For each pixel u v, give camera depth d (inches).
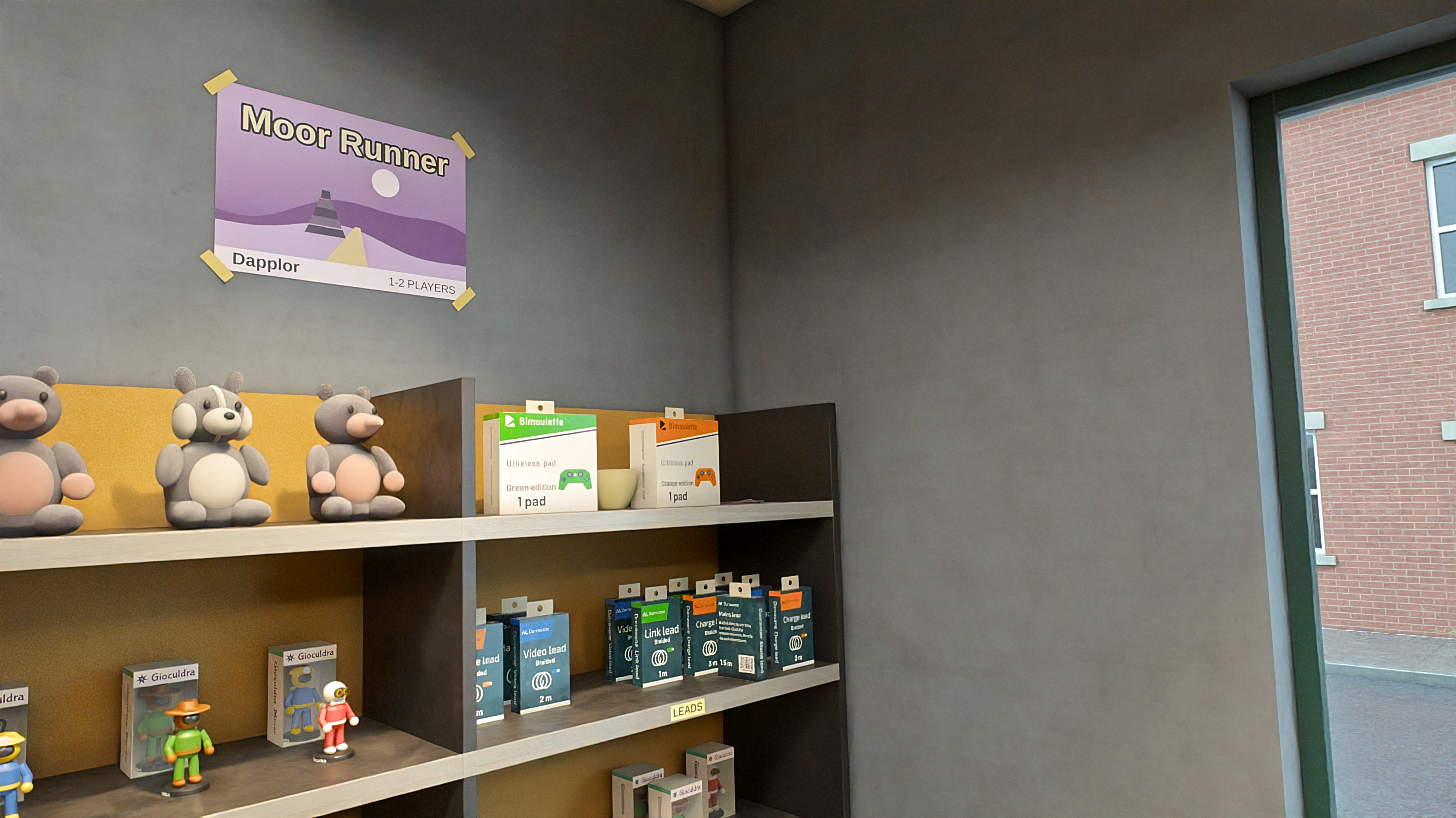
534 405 60.50
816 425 73.28
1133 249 58.47
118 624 49.68
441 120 66.08
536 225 71.02
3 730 44.36
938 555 68.04
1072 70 61.90
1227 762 53.38
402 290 62.89
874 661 71.88
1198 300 55.51
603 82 76.79
